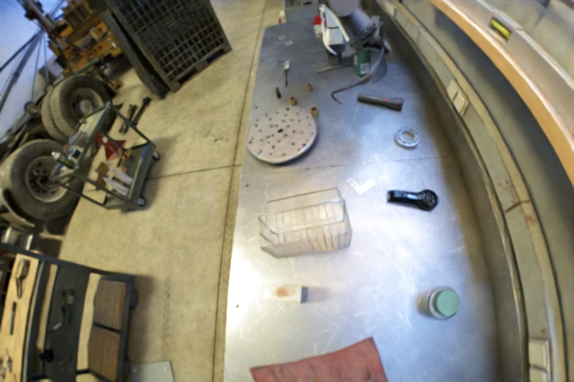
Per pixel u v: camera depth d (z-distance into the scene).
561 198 0.236
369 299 0.499
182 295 1.560
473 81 0.444
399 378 0.399
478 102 0.454
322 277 0.551
